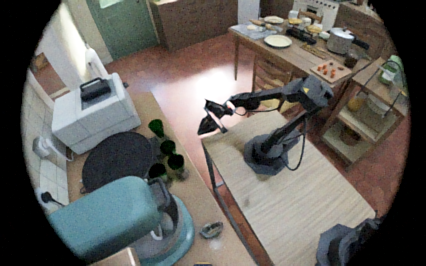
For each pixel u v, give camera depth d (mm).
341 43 1417
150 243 500
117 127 820
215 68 2806
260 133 882
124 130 855
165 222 558
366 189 1409
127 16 2897
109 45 3035
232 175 747
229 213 1285
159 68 2923
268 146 657
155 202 370
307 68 1390
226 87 2471
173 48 3259
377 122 1317
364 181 1460
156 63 3042
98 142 810
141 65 3040
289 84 492
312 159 767
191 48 3319
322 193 665
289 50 1596
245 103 640
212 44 3372
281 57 1521
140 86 2626
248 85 2469
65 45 1535
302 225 596
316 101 407
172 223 555
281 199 667
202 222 593
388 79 1036
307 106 429
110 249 311
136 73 2879
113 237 289
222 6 3145
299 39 1745
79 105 729
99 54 3040
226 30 3623
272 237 581
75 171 747
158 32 3296
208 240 554
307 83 436
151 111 974
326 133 1709
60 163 729
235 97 671
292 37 1780
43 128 704
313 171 730
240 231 1198
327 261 498
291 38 1764
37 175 526
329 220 595
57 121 673
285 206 648
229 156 808
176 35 3063
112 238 289
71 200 655
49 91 2809
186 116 2151
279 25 2011
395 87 946
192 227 559
